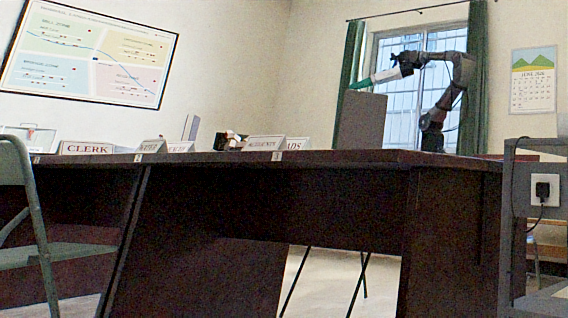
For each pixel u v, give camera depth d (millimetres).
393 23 5514
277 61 6220
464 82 1838
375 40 5691
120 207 2713
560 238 3959
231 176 2346
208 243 2235
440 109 1847
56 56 4399
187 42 5320
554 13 4548
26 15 4269
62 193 2968
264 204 2207
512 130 4426
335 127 5268
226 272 2293
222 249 2285
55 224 2933
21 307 2781
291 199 2137
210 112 5451
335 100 5617
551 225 4022
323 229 2006
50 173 2932
